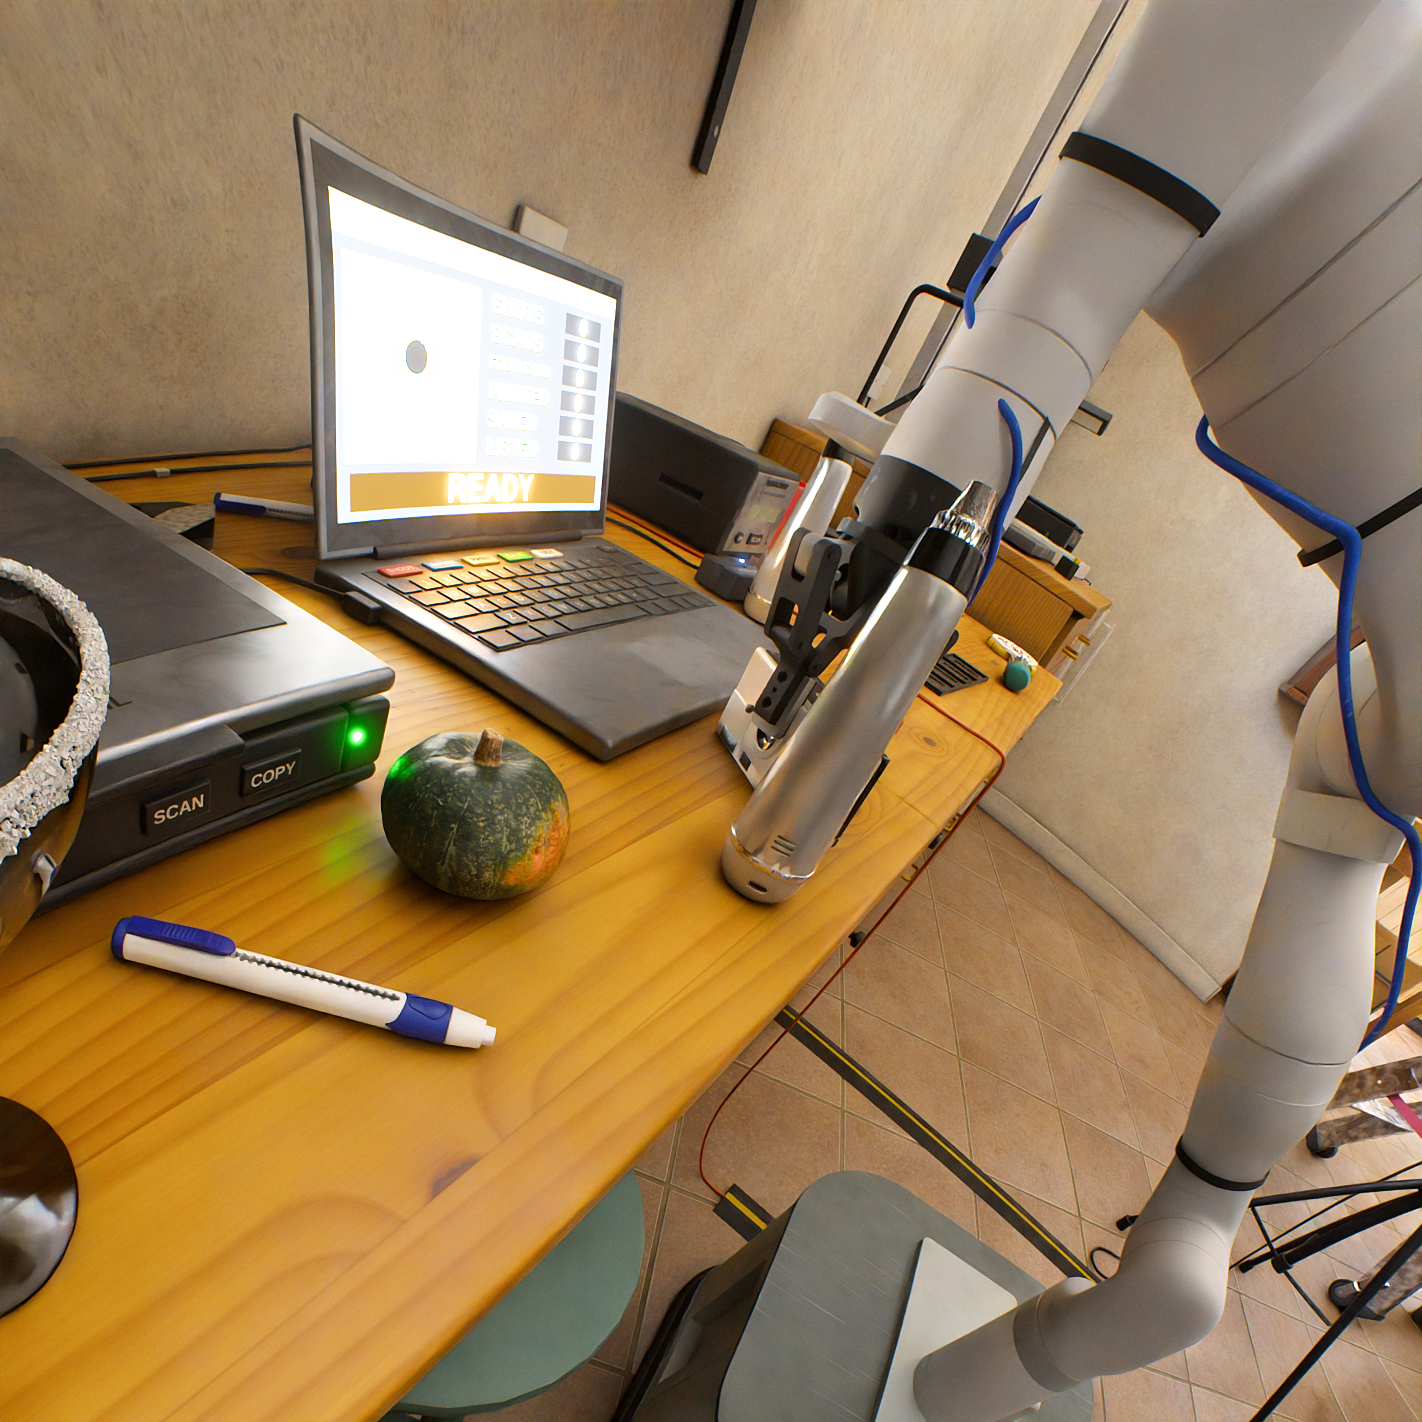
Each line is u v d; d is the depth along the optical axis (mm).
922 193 1007
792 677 381
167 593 280
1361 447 249
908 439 305
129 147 403
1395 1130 1822
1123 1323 520
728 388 1052
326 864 292
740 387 1070
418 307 377
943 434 292
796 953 352
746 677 441
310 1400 178
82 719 85
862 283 1061
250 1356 180
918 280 1169
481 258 390
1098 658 2144
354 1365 187
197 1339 178
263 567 444
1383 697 280
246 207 459
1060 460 1903
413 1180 224
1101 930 2392
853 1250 824
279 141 449
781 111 727
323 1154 220
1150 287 247
